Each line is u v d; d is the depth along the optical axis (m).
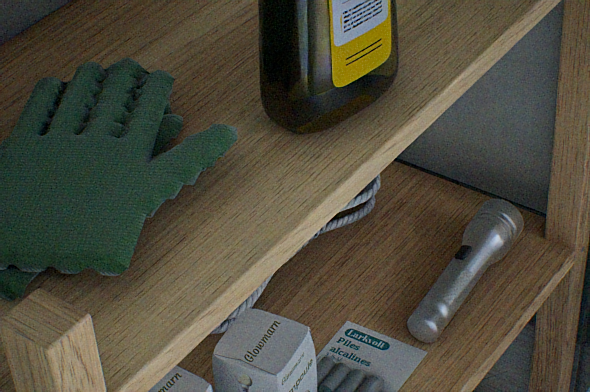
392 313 1.142
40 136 0.776
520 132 1.220
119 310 0.687
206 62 0.877
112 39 0.907
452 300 1.113
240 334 0.964
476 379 1.084
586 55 1.070
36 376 0.602
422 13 0.916
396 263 1.194
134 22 0.925
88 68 0.833
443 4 0.925
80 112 0.797
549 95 1.175
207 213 0.749
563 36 1.074
